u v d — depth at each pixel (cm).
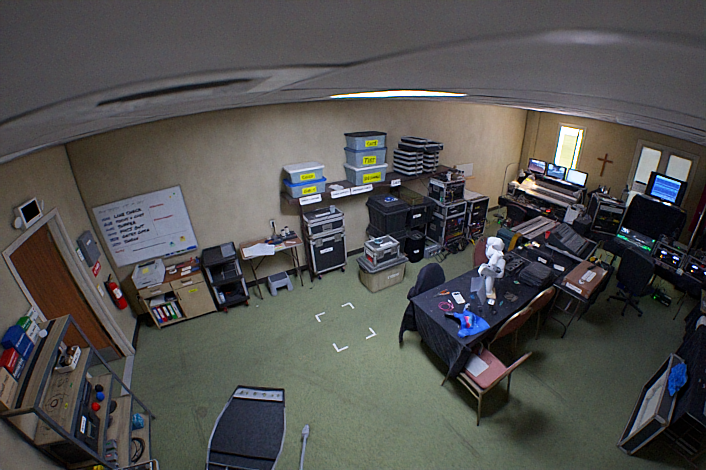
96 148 229.6
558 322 326.2
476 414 228.2
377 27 18.4
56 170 187.9
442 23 16.9
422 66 40.6
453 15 14.8
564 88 48.4
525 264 327.5
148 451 168.8
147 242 303.4
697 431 136.5
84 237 223.2
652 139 391.9
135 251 298.0
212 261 324.7
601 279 273.4
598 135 492.4
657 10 6.8
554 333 309.9
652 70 16.8
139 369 258.9
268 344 312.4
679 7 5.6
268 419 164.5
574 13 10.8
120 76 20.7
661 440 144.2
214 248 354.4
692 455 125.9
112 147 240.1
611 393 220.0
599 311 334.9
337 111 371.7
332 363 290.1
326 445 207.3
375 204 427.7
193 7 10.2
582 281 270.4
